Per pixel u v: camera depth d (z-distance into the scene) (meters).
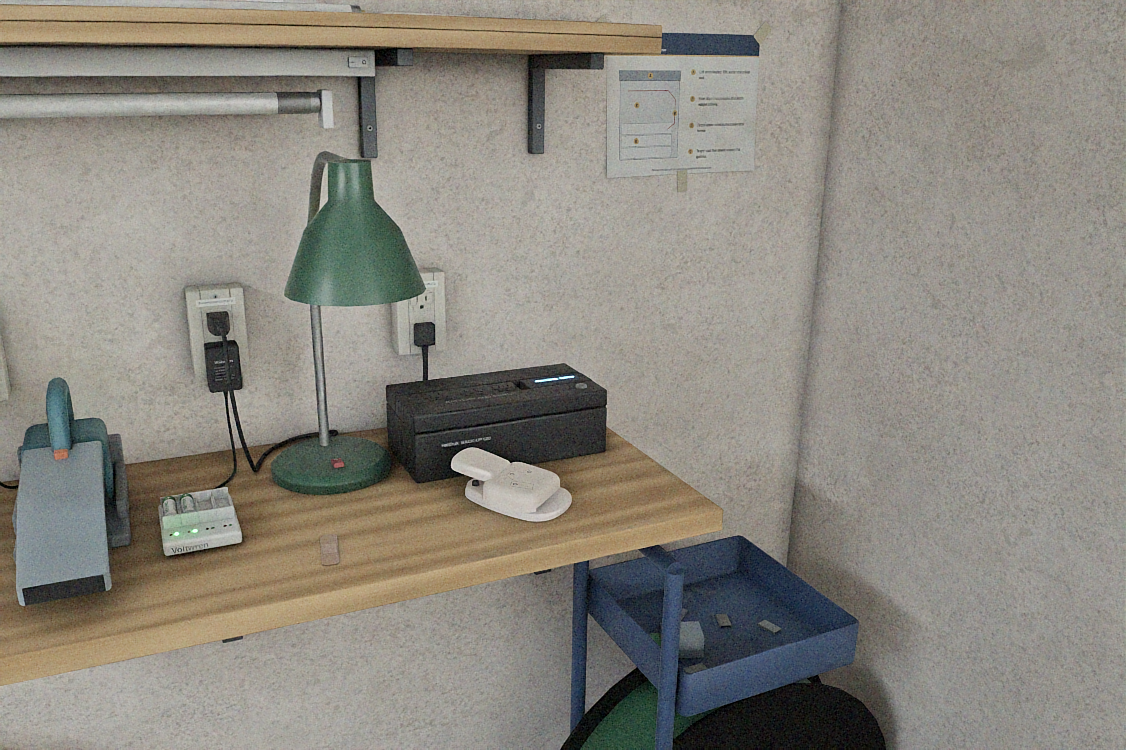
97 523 0.937
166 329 1.231
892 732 1.637
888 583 1.605
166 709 1.385
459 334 1.417
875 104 1.501
